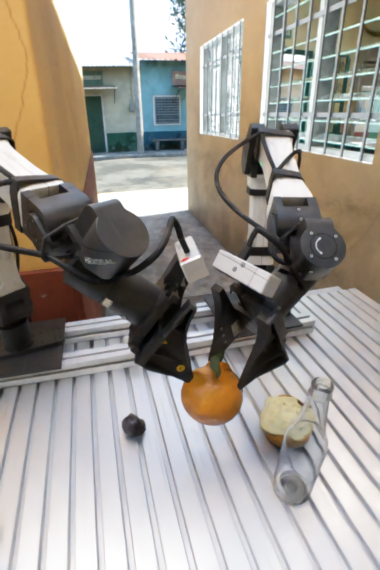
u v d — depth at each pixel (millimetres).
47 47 901
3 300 608
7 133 475
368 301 976
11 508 455
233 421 600
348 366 724
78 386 682
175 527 436
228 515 450
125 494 490
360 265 1561
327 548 406
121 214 324
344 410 614
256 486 488
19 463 521
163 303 372
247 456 535
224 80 3022
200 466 520
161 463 526
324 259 379
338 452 534
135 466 521
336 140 4551
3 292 606
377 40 4182
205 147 3658
